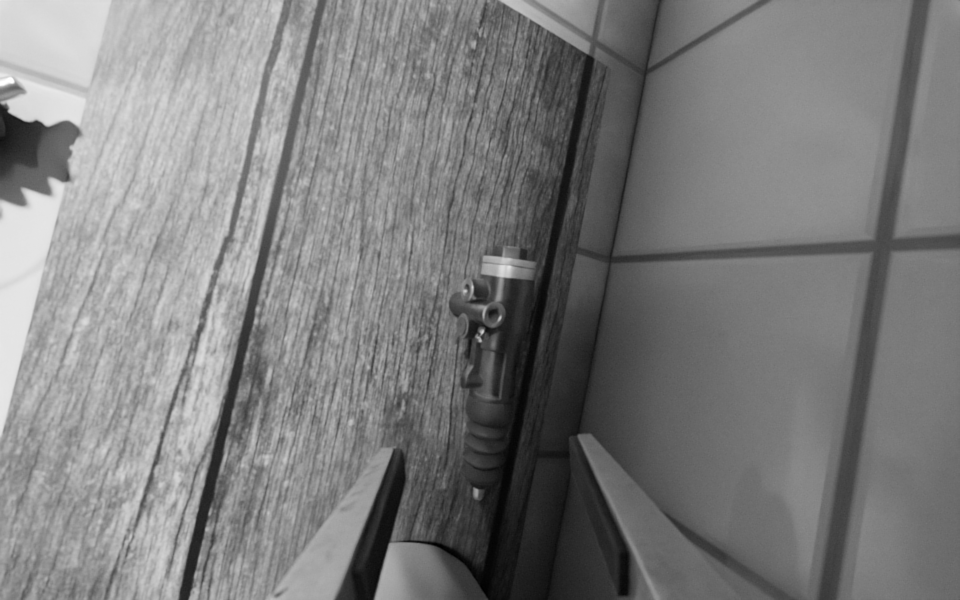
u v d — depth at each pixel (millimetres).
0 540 112
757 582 119
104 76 117
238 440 136
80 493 119
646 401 169
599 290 207
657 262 179
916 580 91
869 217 113
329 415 149
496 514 184
